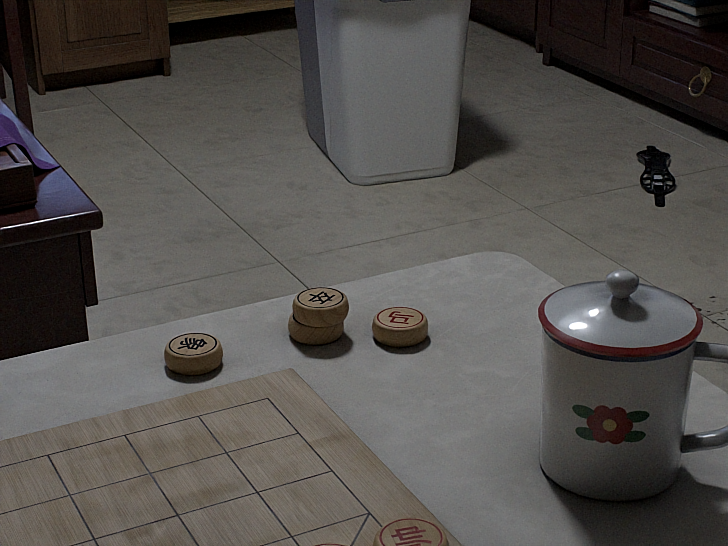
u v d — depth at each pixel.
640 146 3.407
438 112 3.149
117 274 2.758
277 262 2.805
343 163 3.208
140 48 3.911
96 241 2.911
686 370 0.741
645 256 2.806
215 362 0.901
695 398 0.864
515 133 3.507
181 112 3.697
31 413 0.858
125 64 3.977
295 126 3.579
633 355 0.716
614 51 3.695
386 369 0.903
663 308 0.747
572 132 3.508
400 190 3.157
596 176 3.222
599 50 3.756
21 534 0.721
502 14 4.276
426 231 2.937
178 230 2.959
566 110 3.671
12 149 1.946
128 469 0.777
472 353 0.922
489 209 3.045
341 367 0.907
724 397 0.865
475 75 3.973
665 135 3.479
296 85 3.907
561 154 3.361
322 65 3.214
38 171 2.046
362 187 3.177
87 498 0.751
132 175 3.267
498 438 0.824
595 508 0.757
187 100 3.792
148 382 0.892
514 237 2.902
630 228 2.939
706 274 2.724
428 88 3.113
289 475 0.769
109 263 2.807
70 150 3.432
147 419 0.826
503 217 3.002
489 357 0.917
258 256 2.830
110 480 0.767
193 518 0.733
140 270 2.774
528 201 3.085
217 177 3.247
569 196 3.109
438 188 3.165
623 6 3.622
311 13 3.220
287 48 4.260
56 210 1.905
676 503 0.760
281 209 3.061
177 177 3.251
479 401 0.864
